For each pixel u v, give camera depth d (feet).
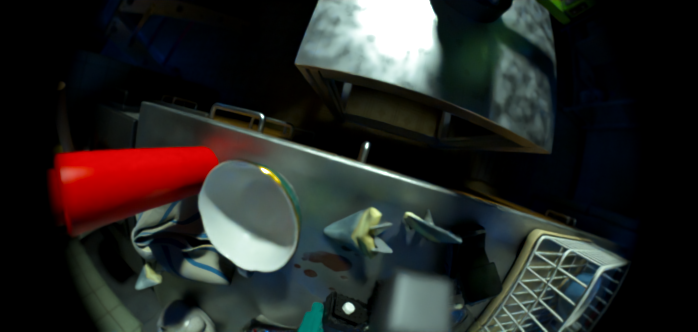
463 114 0.914
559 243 0.418
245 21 2.597
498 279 0.414
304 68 0.887
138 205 0.258
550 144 0.800
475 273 0.452
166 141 0.589
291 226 0.544
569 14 0.398
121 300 0.554
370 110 3.089
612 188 1.600
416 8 0.766
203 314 0.663
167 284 0.702
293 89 3.103
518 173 3.039
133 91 1.330
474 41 0.768
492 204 0.566
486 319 0.556
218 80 3.133
